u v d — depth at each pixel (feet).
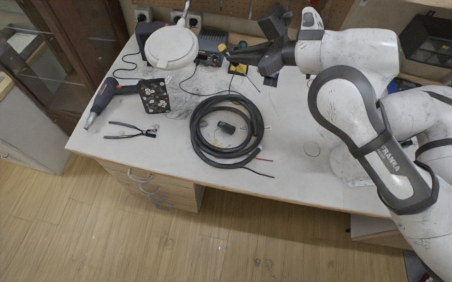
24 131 3.859
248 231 4.798
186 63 1.667
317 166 2.561
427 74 3.158
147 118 2.751
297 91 3.087
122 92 2.830
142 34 2.719
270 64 1.482
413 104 1.434
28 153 4.039
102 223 4.678
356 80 0.971
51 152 4.681
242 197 5.157
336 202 2.362
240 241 4.690
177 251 4.522
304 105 2.976
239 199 5.131
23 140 3.871
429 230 0.997
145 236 4.623
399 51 1.050
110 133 2.626
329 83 1.026
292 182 2.455
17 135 3.723
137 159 2.489
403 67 3.166
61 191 4.937
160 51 1.639
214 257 4.506
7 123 3.487
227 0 2.842
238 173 2.477
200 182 2.420
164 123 2.729
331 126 1.084
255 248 4.631
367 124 0.979
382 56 1.083
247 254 4.565
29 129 3.966
